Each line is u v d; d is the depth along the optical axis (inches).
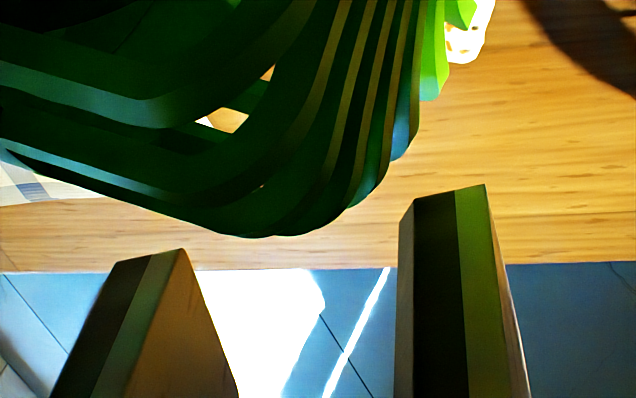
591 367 65.47
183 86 3.09
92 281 78.71
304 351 74.90
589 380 66.33
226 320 75.79
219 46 3.07
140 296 4.61
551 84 13.22
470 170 14.63
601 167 13.78
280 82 3.38
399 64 4.28
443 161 14.70
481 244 4.27
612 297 60.90
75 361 4.24
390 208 15.66
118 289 4.72
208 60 3.08
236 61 3.05
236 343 77.24
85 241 18.94
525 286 62.84
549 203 14.51
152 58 5.57
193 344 4.83
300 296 70.97
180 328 4.71
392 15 3.97
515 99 13.57
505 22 12.87
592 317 62.55
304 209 3.87
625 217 14.18
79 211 18.42
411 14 4.34
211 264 18.05
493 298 3.89
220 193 3.52
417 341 3.77
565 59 12.90
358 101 3.97
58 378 4.17
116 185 4.13
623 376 64.98
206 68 3.07
